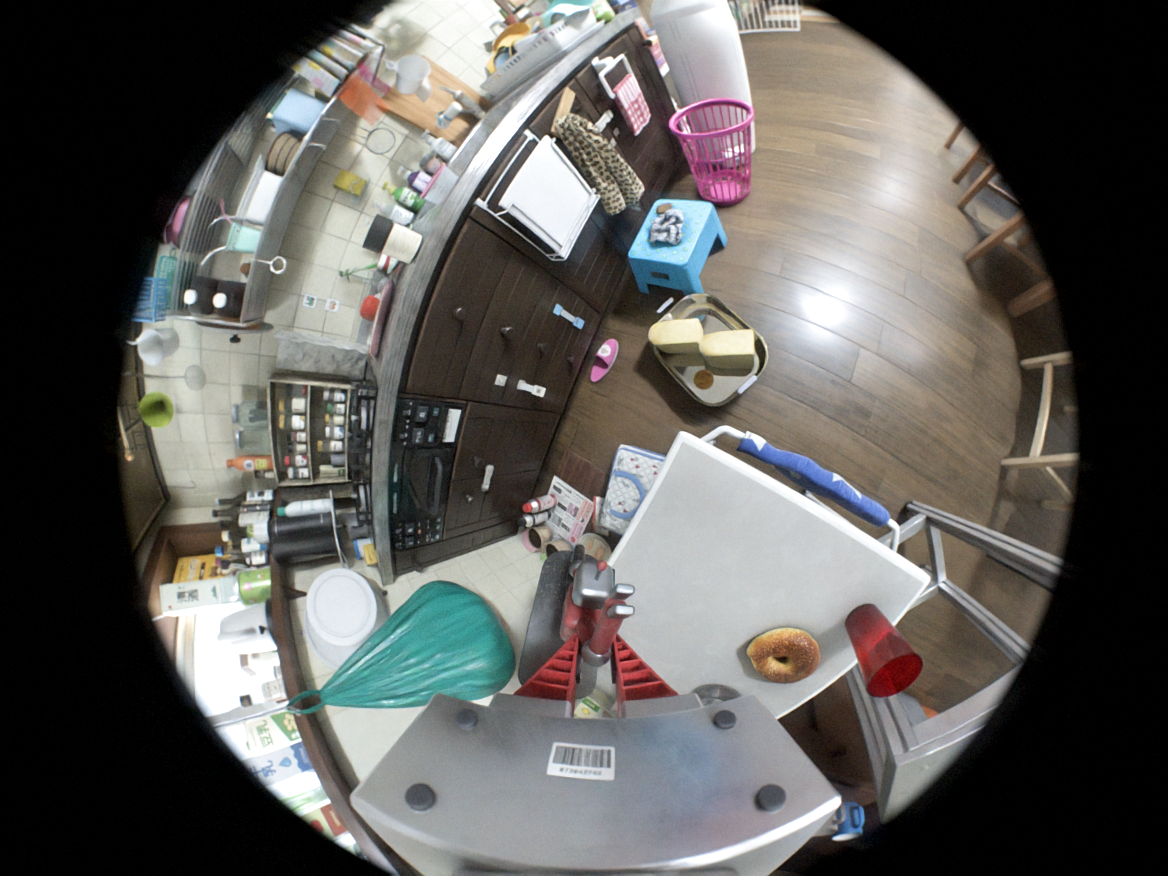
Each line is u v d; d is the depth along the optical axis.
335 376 0.627
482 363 0.647
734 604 0.248
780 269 0.655
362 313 0.527
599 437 1.072
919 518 0.335
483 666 0.416
